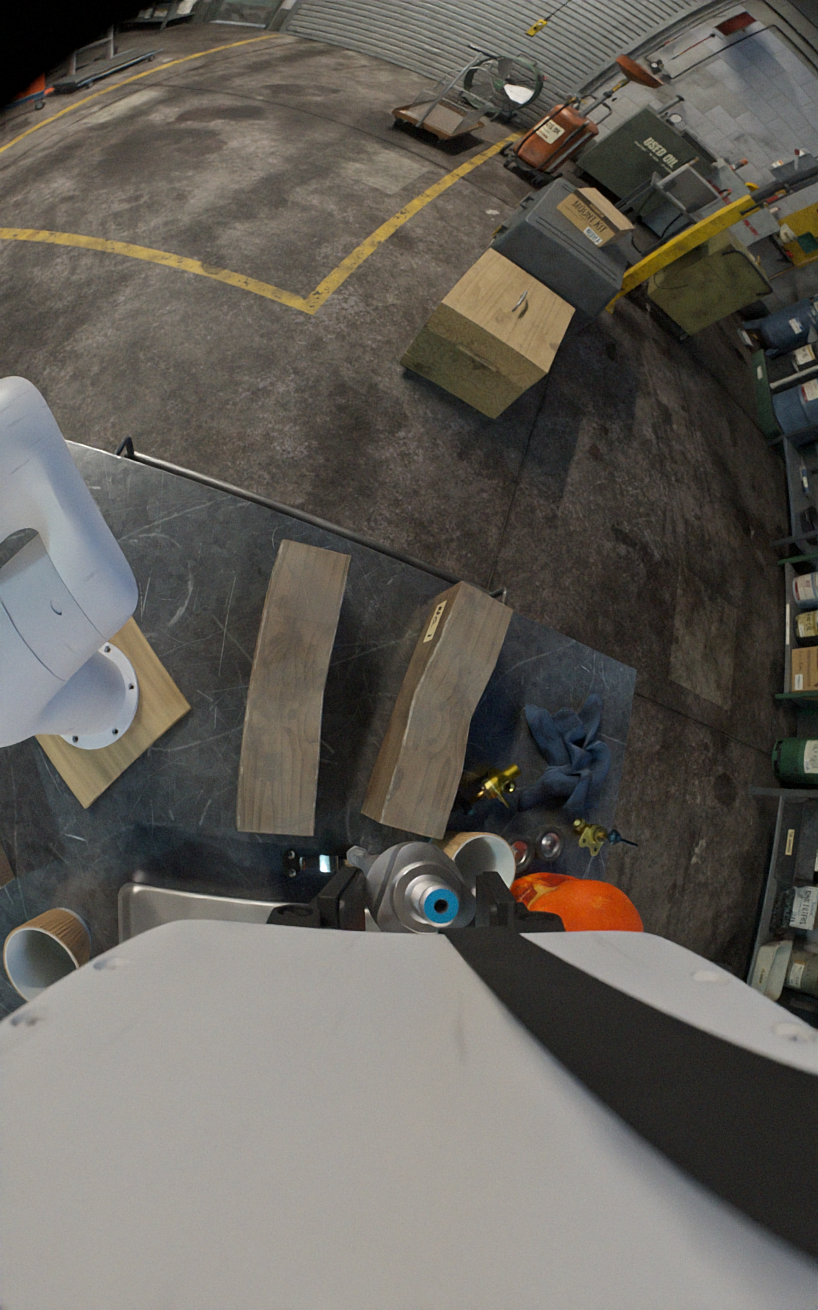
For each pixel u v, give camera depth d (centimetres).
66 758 34.4
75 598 17.6
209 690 47.3
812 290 330.1
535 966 5.4
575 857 82.2
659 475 246.3
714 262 198.3
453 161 155.4
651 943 7.5
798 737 309.7
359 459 140.6
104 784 37.6
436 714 59.3
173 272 82.1
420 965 5.6
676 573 248.7
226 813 48.0
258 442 117.6
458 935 7.2
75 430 75.5
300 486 128.1
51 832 32.8
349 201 121.5
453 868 15.5
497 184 177.8
